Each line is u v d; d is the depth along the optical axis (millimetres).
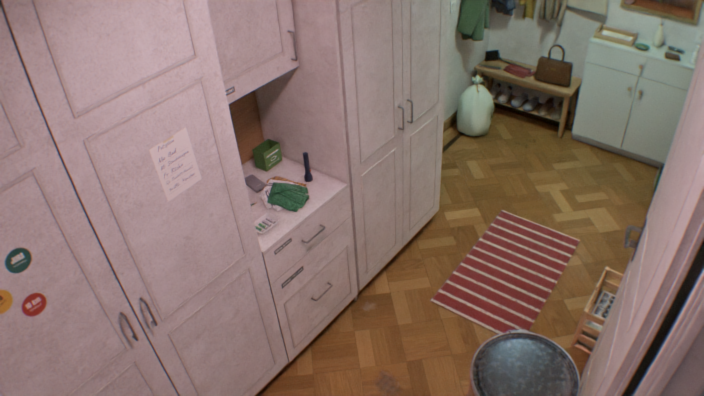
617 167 3943
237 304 2180
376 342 2859
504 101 4551
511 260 3253
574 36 4093
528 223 3509
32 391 1487
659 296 1153
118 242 1587
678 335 1127
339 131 2351
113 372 1746
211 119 1712
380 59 2370
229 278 2080
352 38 2153
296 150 2642
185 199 1750
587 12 3909
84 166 1401
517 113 4688
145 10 1374
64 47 1229
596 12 3805
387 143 2691
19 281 1346
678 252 1063
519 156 4150
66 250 1442
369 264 3023
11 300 1341
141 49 1412
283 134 2641
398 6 2330
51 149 1302
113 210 1528
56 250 1415
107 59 1340
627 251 3226
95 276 1557
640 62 3532
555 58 4313
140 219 1626
